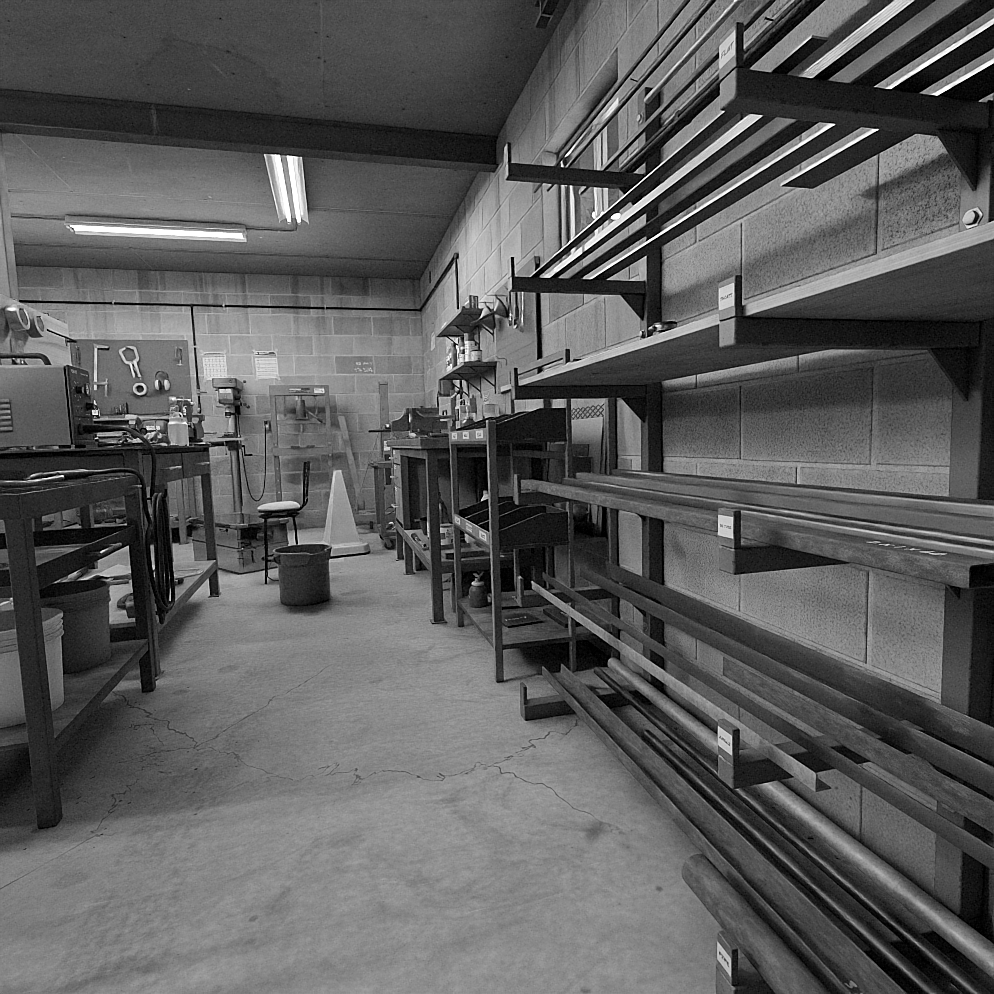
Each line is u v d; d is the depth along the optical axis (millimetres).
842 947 982
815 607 1390
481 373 4267
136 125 3146
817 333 877
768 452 1511
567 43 2542
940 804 1063
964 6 709
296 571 3397
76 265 5784
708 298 1711
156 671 2411
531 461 3081
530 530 2251
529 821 1438
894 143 1047
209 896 1230
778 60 1406
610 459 2302
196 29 2581
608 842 1355
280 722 1994
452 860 1313
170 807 1540
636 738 1652
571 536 2288
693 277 1774
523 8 2518
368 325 6602
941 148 1053
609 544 2337
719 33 1603
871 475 1226
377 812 1492
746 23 1218
